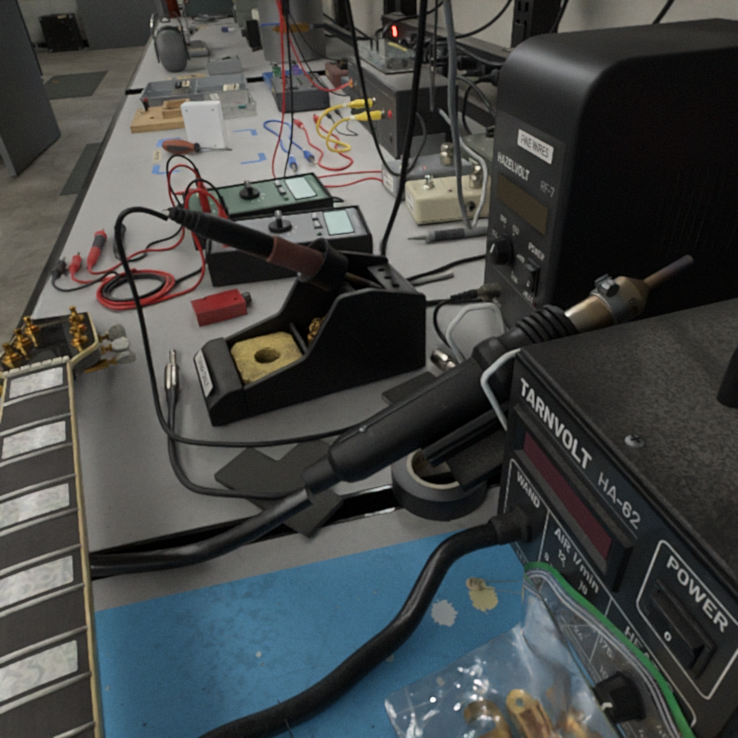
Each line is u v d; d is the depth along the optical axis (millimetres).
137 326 593
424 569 310
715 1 762
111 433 463
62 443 352
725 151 416
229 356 483
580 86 374
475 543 312
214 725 283
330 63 1564
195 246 727
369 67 1085
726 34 413
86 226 818
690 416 241
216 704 291
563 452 261
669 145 402
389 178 837
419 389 339
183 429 462
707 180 425
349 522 380
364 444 330
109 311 621
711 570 187
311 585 342
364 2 2395
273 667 305
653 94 378
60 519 302
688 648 199
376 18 2271
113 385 514
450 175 833
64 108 5198
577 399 253
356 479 336
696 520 199
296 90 1274
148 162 1052
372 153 1029
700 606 195
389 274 506
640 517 217
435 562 308
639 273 460
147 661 311
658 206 428
